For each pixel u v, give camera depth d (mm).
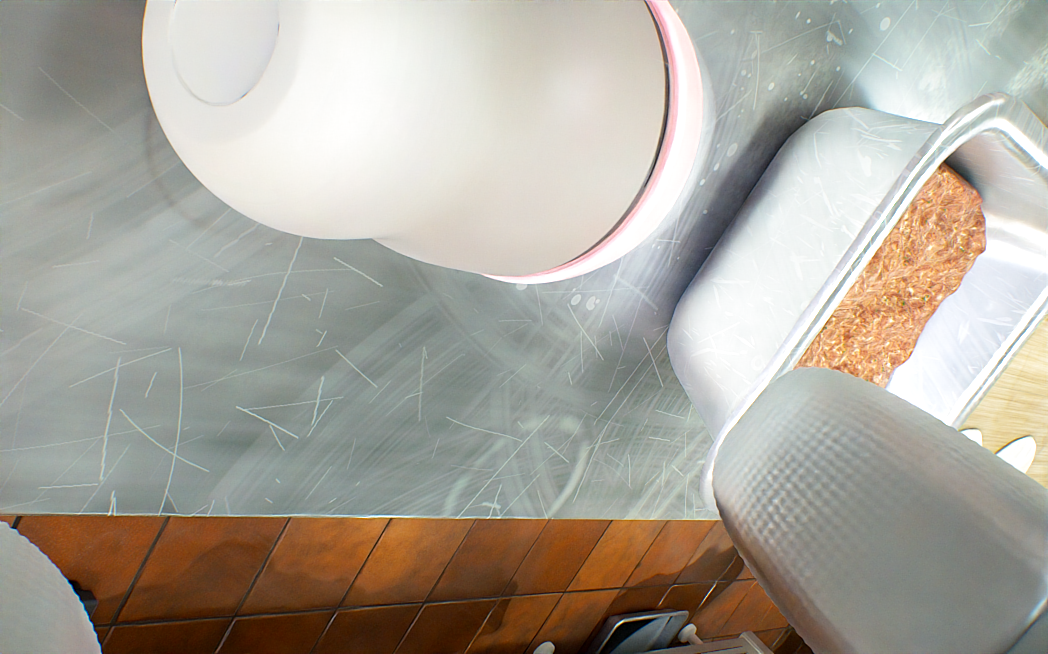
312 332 317
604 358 413
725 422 379
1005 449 683
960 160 418
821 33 381
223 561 1671
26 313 259
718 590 2897
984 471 94
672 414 467
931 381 483
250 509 343
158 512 321
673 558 2620
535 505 443
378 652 2075
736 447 107
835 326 460
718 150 383
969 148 389
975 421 626
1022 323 468
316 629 1914
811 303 349
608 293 392
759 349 375
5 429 274
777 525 100
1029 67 484
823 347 464
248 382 313
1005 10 445
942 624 90
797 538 99
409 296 333
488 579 2166
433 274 333
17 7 220
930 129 360
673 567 2649
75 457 291
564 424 422
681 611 2725
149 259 271
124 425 295
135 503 313
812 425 102
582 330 395
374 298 324
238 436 323
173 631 1692
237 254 286
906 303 467
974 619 88
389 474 375
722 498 107
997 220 467
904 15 405
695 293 404
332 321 319
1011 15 450
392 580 1969
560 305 379
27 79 229
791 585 99
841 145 374
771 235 384
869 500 95
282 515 354
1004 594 88
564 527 2230
